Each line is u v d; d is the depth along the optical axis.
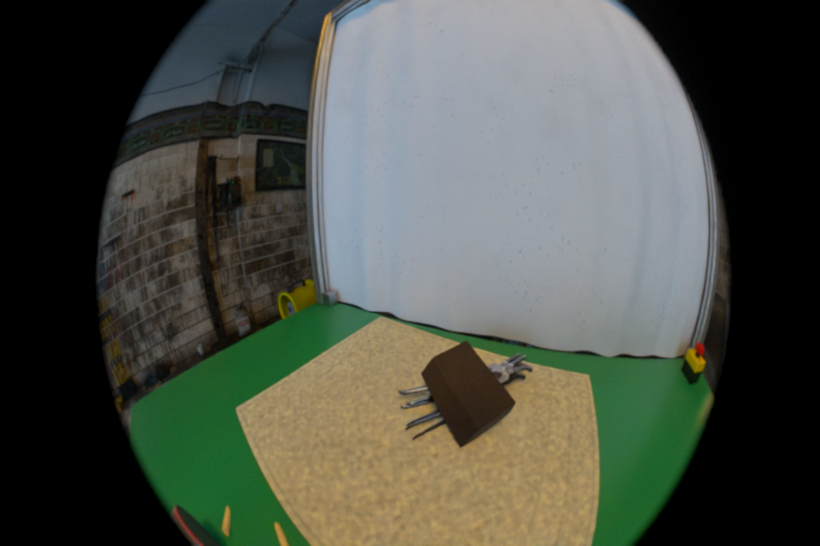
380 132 0.459
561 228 0.320
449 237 0.438
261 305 2.031
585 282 0.311
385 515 0.129
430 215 0.451
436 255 0.468
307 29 1.369
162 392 0.127
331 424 0.236
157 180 0.543
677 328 0.154
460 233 0.423
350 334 0.475
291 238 2.377
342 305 0.634
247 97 1.271
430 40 0.321
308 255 2.680
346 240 0.593
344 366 0.359
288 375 0.322
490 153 0.354
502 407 0.217
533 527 0.088
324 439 0.211
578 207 0.290
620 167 0.216
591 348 0.329
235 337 1.666
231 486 0.095
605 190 0.251
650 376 0.178
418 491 0.157
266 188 1.858
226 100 1.067
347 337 0.455
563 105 0.246
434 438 0.224
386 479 0.170
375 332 0.478
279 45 1.265
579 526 0.058
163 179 0.625
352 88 0.457
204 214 1.237
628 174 0.204
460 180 0.395
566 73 0.209
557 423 0.203
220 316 1.533
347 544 0.091
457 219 0.419
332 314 0.573
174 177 0.769
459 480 0.166
